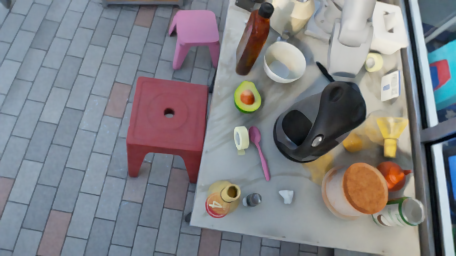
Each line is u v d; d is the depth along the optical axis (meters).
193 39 1.419
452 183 1.105
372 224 0.693
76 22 1.575
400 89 0.782
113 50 1.555
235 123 0.719
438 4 1.791
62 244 1.200
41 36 1.509
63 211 1.245
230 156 0.688
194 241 1.300
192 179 1.324
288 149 0.621
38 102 1.386
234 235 1.339
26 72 1.427
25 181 1.256
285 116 0.666
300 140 0.621
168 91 1.037
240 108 0.683
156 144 0.962
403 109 0.833
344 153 0.746
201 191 0.648
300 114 0.594
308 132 0.584
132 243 1.251
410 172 0.697
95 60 1.516
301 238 0.651
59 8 1.587
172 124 0.998
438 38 2.055
